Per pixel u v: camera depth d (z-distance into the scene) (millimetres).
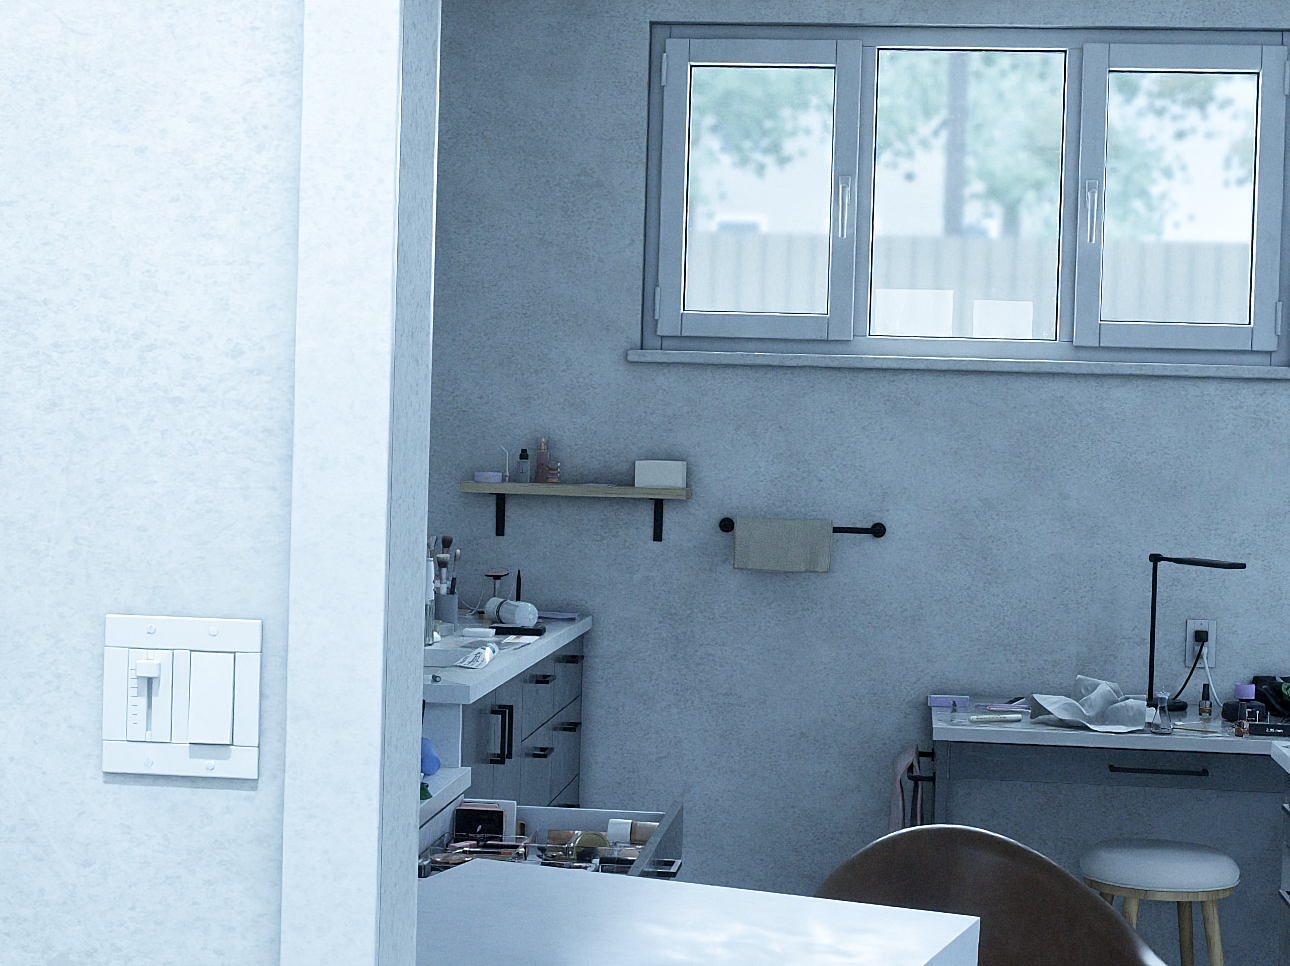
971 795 5992
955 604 5986
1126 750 5316
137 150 1753
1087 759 5326
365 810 1731
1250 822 5918
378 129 1719
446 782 4264
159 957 1765
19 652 1771
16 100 1762
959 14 5953
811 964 2396
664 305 6073
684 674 6065
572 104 6065
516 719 5083
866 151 6030
